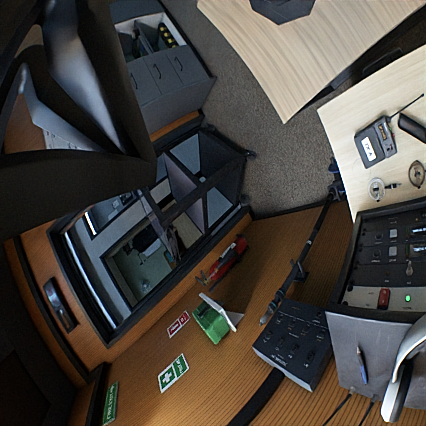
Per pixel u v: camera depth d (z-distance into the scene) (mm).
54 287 975
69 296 1084
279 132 1260
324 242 848
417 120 122
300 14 218
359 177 294
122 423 517
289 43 285
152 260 6271
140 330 1355
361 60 449
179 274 1654
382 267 187
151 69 1162
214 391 548
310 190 1262
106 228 2634
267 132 1356
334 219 923
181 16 1299
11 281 698
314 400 303
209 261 1745
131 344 1293
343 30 176
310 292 667
